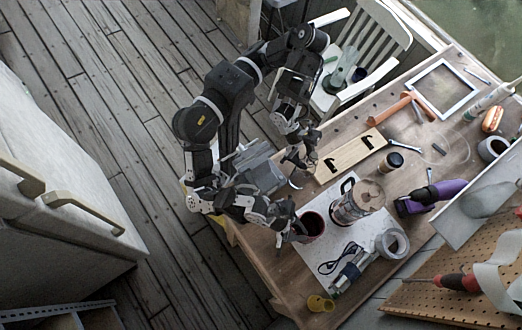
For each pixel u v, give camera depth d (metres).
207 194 0.796
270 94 2.222
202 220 1.874
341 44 2.203
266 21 2.640
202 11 2.600
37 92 2.090
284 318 1.600
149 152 2.013
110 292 1.653
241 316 1.684
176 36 2.450
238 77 0.821
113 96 2.151
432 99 1.353
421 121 1.271
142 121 2.099
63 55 2.239
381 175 1.161
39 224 0.734
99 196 1.308
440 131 1.285
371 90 1.982
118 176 1.920
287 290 0.951
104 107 2.107
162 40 2.415
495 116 1.297
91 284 1.402
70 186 0.991
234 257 1.808
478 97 1.392
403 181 1.163
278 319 1.655
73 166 1.194
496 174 0.883
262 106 2.275
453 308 0.554
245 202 0.713
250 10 2.108
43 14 2.370
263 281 1.621
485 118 1.313
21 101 1.064
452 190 0.900
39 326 1.130
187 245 1.802
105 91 2.160
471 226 0.805
